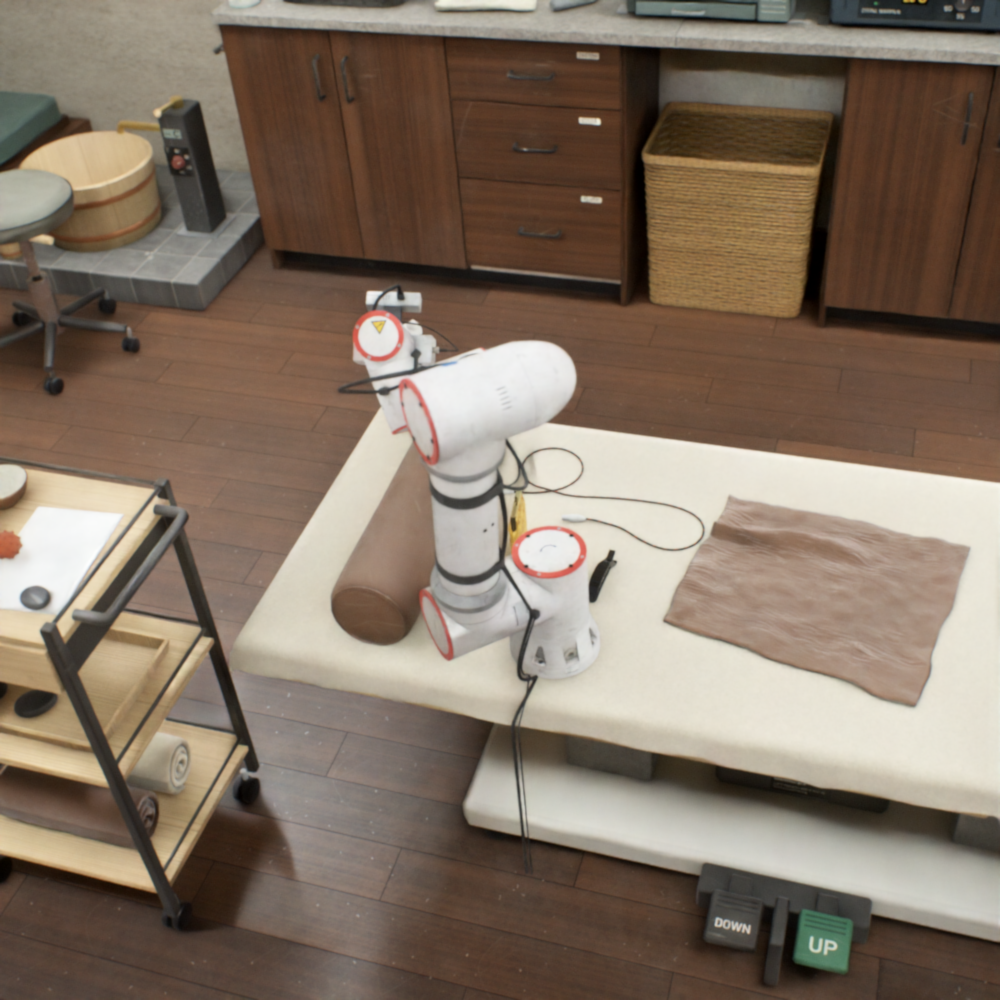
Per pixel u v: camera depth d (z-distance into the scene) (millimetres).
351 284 4079
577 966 2238
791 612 2084
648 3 3314
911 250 3466
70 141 4269
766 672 1994
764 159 3839
